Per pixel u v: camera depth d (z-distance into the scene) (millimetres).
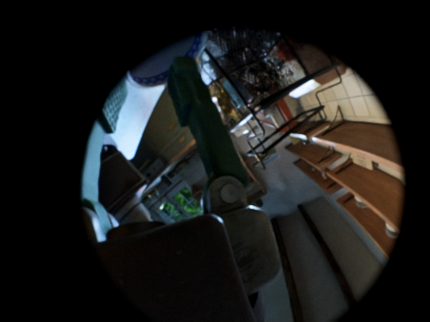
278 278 1565
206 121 66
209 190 56
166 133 1172
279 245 1857
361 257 1107
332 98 570
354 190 565
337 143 493
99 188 263
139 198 372
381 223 552
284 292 1367
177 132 1164
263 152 268
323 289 1132
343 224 1559
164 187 2146
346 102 491
